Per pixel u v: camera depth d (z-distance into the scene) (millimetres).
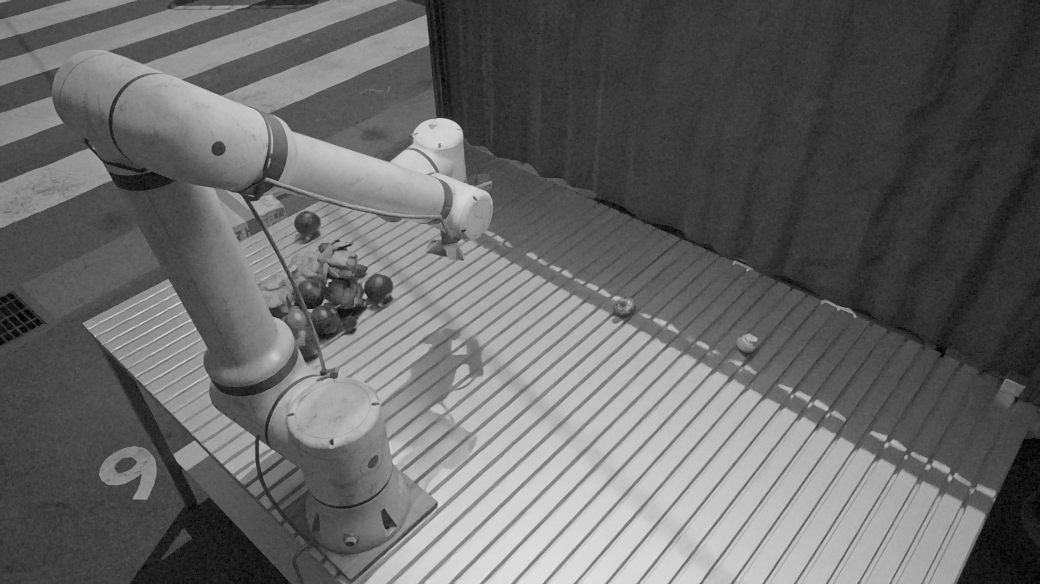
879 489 1456
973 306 1669
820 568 1331
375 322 1863
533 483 1483
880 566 1331
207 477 2211
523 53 2218
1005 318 1609
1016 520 2091
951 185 1556
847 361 1726
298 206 3378
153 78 889
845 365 1716
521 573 1337
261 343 1241
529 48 2190
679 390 1667
